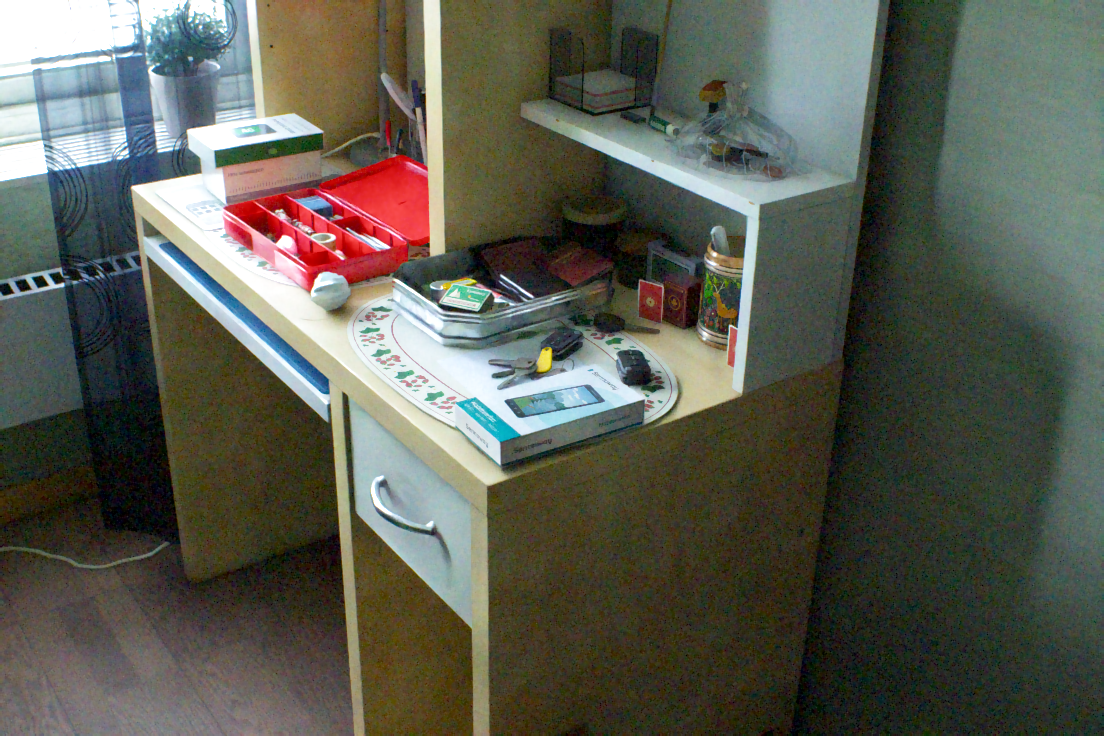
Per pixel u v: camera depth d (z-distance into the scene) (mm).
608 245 1759
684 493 1448
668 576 1491
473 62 1591
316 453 2386
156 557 2418
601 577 1421
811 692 1785
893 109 1405
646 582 1471
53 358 2337
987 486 1431
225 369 2204
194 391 2186
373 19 2108
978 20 1286
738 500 1511
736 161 1441
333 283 1591
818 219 1398
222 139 1922
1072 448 1325
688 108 1607
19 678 2112
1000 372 1377
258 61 2028
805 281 1426
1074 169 1240
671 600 1512
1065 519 1354
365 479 1536
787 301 1422
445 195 1645
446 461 1327
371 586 1660
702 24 1546
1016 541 1417
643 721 1576
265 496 2357
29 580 2347
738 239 1551
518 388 1365
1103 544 1322
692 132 1554
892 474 1549
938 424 1468
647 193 1719
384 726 1777
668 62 1616
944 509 1494
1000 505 1423
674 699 1596
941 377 1447
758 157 1472
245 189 1937
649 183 1710
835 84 1397
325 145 2147
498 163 1673
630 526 1416
